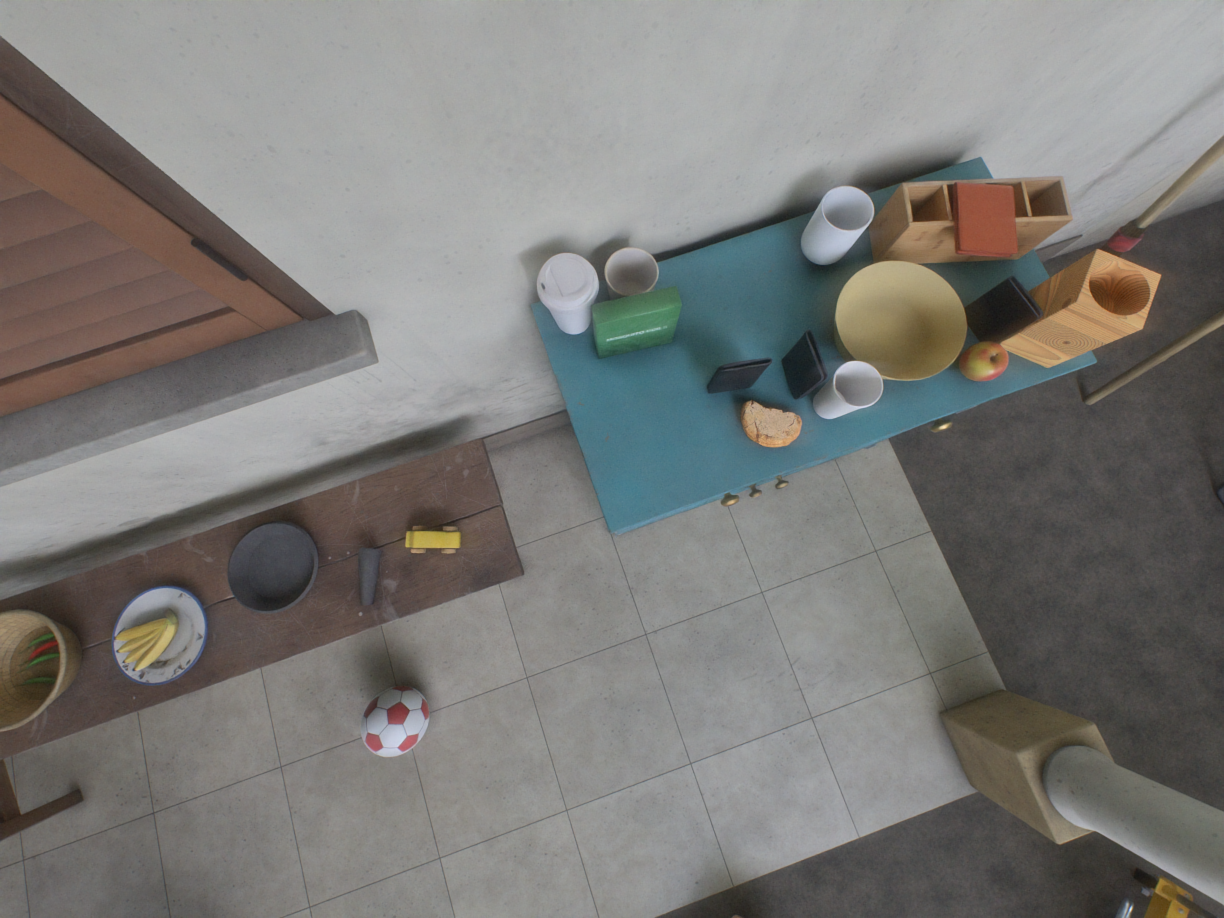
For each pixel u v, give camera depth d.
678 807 1.448
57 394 0.684
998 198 0.712
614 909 1.403
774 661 1.517
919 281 0.758
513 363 1.076
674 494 0.755
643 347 0.793
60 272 0.530
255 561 1.132
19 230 0.461
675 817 1.443
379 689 1.522
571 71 0.483
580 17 0.437
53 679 1.100
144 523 1.242
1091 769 1.104
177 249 0.528
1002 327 0.745
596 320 0.676
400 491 1.179
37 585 1.422
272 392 0.718
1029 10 0.607
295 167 0.481
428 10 0.393
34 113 0.373
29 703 1.093
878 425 0.770
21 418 0.695
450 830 1.447
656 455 0.767
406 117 0.471
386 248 0.624
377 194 0.543
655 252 0.844
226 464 1.074
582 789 1.461
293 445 1.097
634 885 1.413
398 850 1.440
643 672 1.518
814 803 1.444
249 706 1.520
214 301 0.627
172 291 0.587
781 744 1.474
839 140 0.723
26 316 0.568
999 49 0.654
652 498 0.755
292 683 1.530
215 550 1.161
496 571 1.141
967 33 0.609
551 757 1.479
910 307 0.790
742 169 0.712
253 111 0.421
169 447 0.919
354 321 0.713
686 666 1.519
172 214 0.487
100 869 1.444
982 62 0.667
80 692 1.108
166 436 0.878
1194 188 1.532
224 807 1.469
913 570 1.560
